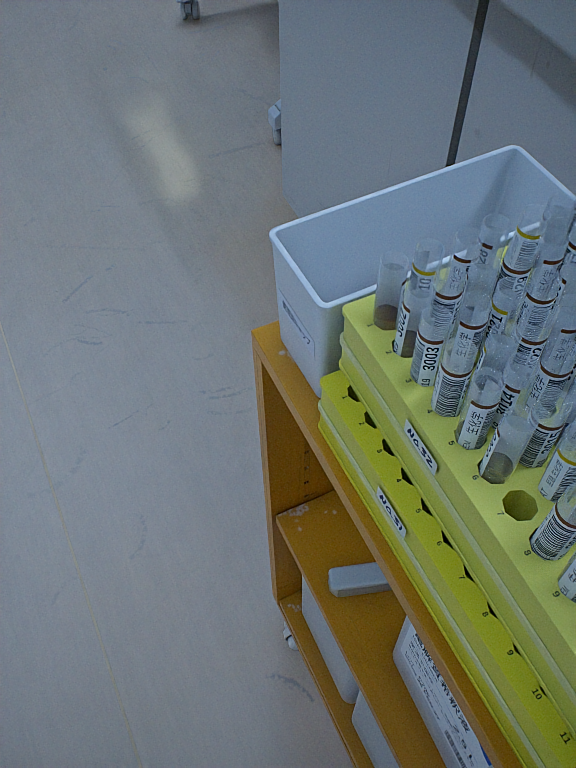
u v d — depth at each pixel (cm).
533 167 51.1
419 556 41.7
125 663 106.4
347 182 124.1
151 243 157.2
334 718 94.2
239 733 100.8
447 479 37.6
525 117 77.0
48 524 119.3
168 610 110.8
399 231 53.0
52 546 117.1
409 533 41.8
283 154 147.7
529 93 75.1
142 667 106.0
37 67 197.2
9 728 101.5
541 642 34.0
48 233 159.4
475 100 83.7
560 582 32.7
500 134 81.8
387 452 46.2
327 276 53.0
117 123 182.2
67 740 100.5
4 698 103.8
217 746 99.9
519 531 34.5
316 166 134.1
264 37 204.5
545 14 61.1
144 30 207.5
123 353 139.8
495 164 52.4
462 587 38.7
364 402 45.1
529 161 51.2
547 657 33.8
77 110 185.6
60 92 190.3
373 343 41.2
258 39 203.9
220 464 125.4
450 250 57.5
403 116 99.6
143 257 154.7
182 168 171.7
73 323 144.3
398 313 40.8
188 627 109.3
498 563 35.4
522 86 75.7
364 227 50.9
